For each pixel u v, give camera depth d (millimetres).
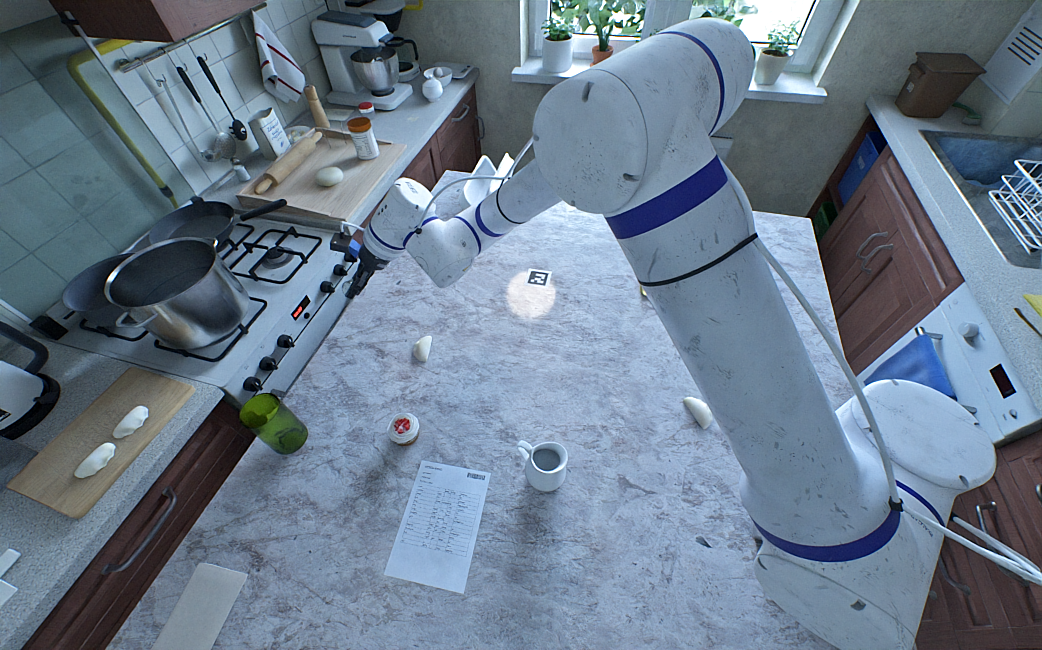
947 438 551
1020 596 908
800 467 441
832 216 2213
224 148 1464
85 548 771
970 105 1665
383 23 1749
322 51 1817
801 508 464
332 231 1366
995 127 1534
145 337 1113
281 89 1695
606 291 1150
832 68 1777
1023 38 1482
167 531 967
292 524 797
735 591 702
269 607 713
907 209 1503
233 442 1106
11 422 901
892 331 1447
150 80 1266
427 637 678
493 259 1251
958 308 1183
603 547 751
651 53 359
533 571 732
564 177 396
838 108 1879
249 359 1064
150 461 869
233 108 1543
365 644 676
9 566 743
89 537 778
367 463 867
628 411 919
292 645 679
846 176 1994
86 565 778
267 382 1131
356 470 858
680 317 418
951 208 1290
